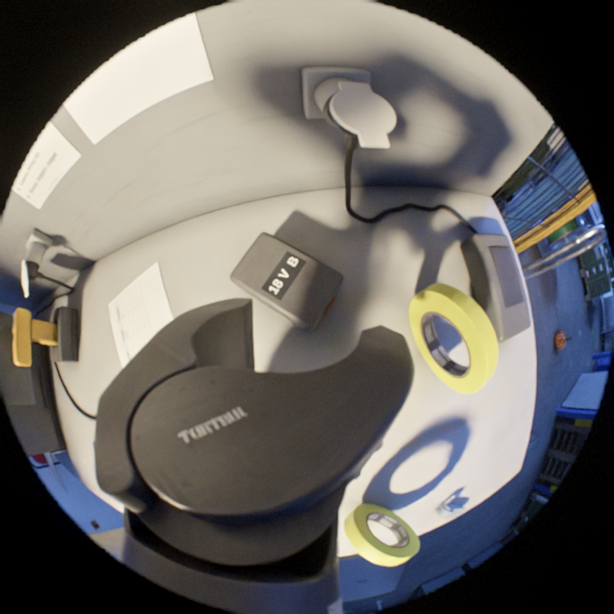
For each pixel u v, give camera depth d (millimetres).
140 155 148
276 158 223
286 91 127
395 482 212
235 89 114
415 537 125
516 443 193
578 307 1018
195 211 288
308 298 220
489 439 208
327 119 129
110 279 292
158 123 119
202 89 102
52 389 257
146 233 298
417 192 290
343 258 273
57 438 194
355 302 262
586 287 1027
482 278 225
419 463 216
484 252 215
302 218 287
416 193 289
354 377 59
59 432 219
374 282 266
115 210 211
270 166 235
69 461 209
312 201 292
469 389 159
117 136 104
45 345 274
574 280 1094
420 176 267
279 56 83
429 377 239
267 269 228
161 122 120
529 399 209
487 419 216
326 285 221
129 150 132
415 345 248
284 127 176
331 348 254
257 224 289
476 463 201
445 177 261
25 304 258
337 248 276
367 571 717
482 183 255
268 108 146
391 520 171
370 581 634
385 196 289
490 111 95
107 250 292
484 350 125
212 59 70
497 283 206
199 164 201
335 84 101
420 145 200
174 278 282
